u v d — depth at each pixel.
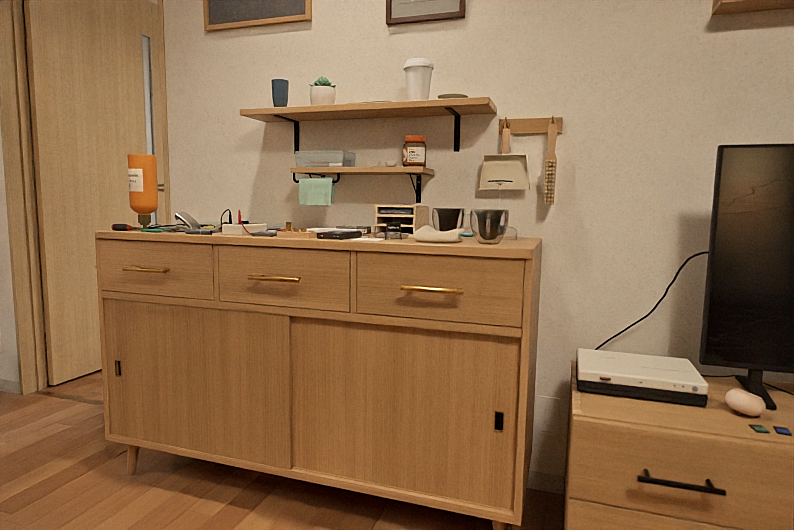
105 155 2.629
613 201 1.465
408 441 1.325
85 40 2.489
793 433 1.003
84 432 1.970
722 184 1.174
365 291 1.292
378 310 1.286
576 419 1.064
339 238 1.327
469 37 1.543
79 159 2.491
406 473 1.336
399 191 1.664
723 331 1.205
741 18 1.322
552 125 1.452
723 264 1.191
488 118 1.551
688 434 1.001
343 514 1.478
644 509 1.040
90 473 1.677
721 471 0.987
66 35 2.395
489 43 1.527
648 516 1.039
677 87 1.384
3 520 1.427
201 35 1.838
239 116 1.824
